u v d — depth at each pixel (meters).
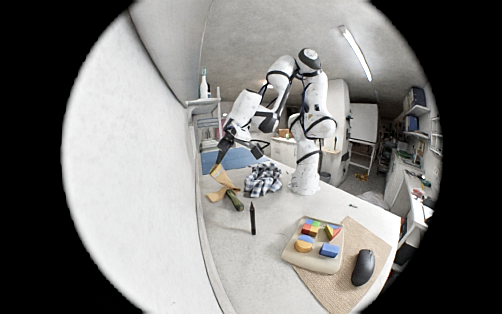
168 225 0.107
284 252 0.222
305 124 0.429
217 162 0.487
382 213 0.219
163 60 0.095
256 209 0.438
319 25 0.374
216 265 0.200
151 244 0.053
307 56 0.339
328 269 0.136
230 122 0.390
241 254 0.243
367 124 1.790
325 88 0.395
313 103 0.401
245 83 1.973
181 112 0.408
